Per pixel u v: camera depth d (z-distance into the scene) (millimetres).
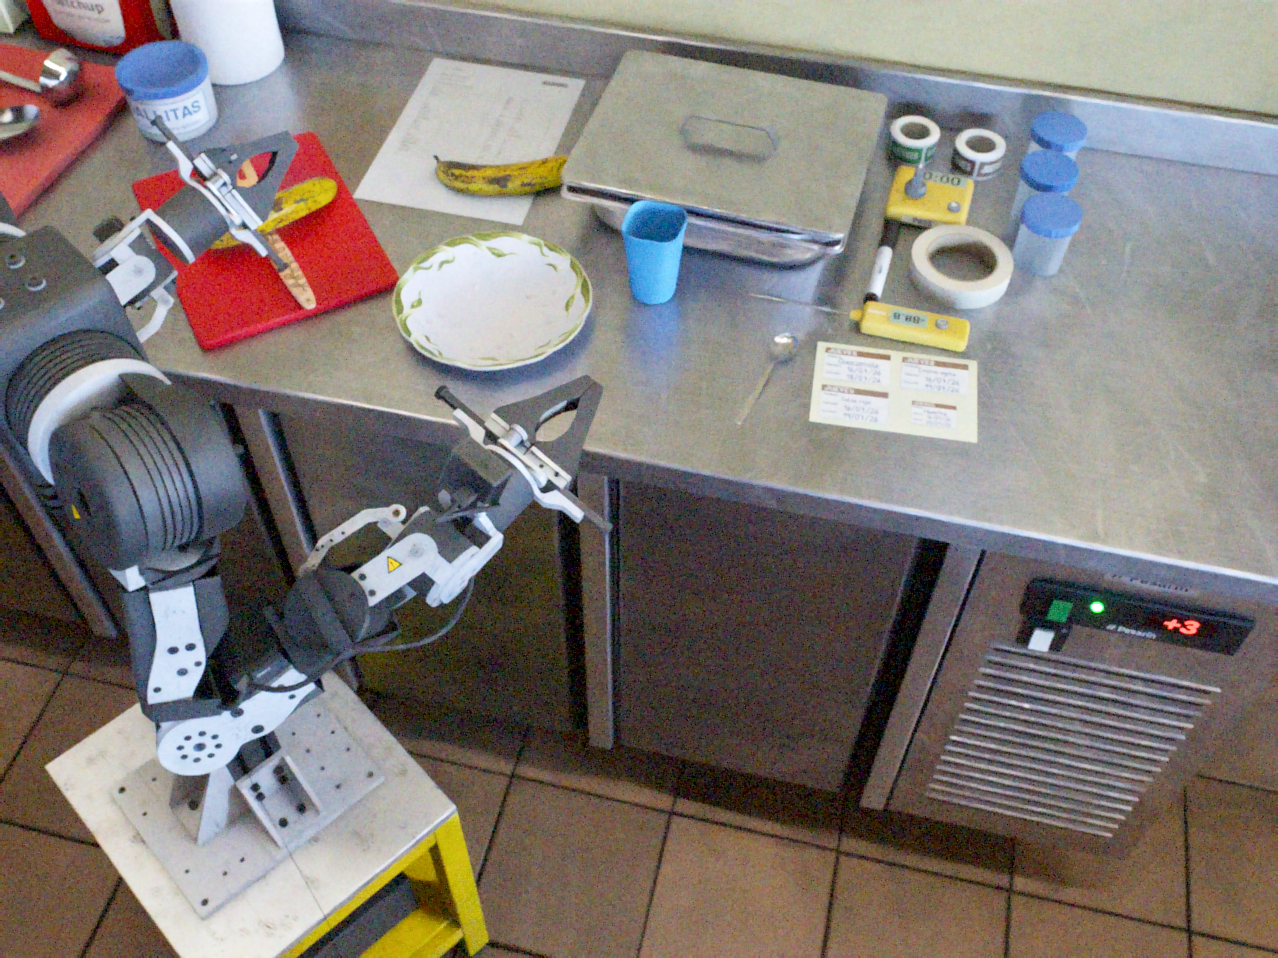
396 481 1445
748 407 1311
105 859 1886
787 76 1607
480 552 966
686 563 1434
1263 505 1240
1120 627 1323
